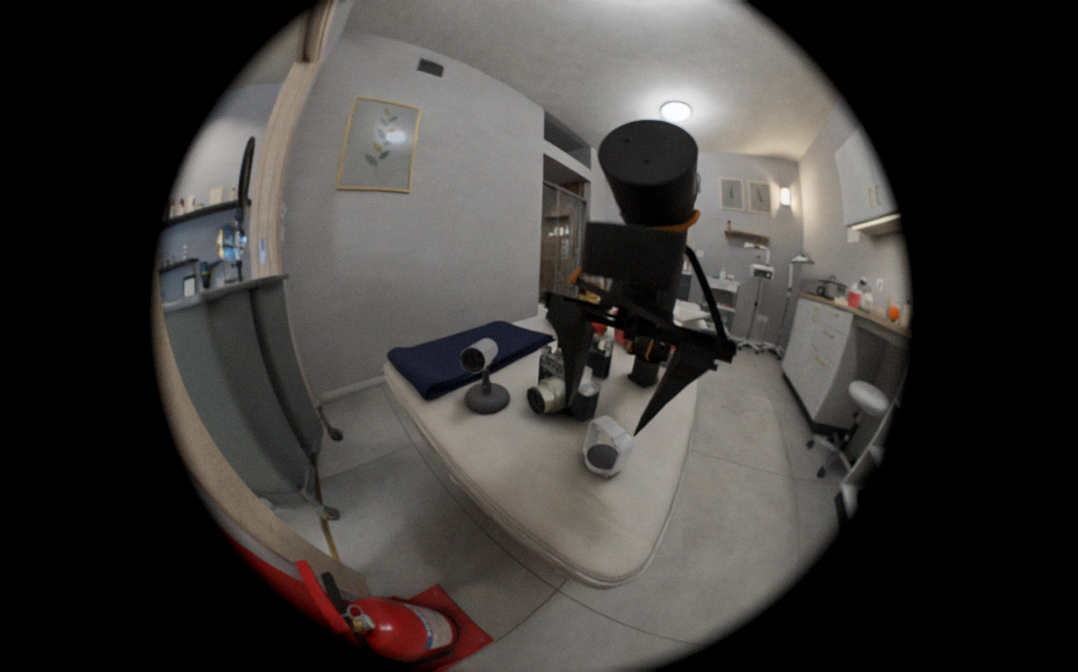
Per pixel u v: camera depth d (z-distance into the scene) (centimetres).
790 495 30.8
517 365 51.5
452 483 70.6
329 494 46.1
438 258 150.9
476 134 143.3
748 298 210.5
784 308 172.5
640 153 9.5
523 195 198.6
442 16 48.9
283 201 60.0
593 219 310.8
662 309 13.1
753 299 205.3
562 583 32.9
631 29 57.7
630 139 9.9
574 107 178.8
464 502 62.6
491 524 54.7
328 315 99.1
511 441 28.6
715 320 13.2
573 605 24.8
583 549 13.4
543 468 24.0
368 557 29.4
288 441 36.8
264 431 26.7
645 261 8.0
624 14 45.2
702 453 77.5
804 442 51.8
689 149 7.9
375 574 24.4
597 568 11.3
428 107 106.7
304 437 50.9
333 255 95.3
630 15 44.6
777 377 126.5
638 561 11.0
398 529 44.5
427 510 55.8
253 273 47.7
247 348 27.7
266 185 41.4
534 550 16.1
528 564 40.1
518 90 152.7
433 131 117.5
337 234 94.1
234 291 23.0
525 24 66.7
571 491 20.4
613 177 10.4
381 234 115.6
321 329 96.4
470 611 21.6
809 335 85.2
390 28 44.9
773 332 187.5
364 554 29.8
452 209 149.3
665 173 8.7
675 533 42.8
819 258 102.5
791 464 45.3
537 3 46.1
